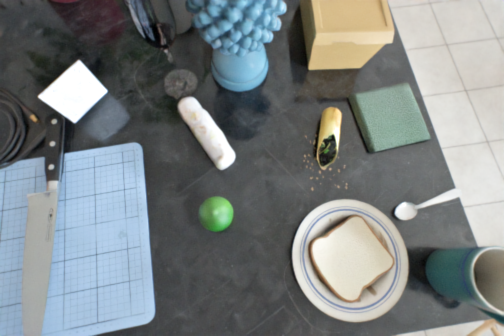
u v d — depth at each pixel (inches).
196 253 17.03
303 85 20.62
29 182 17.98
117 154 18.66
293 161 18.88
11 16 21.85
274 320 16.04
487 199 55.24
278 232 17.50
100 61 20.86
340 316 15.55
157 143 19.06
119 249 16.90
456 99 61.73
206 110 19.86
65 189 17.90
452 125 59.85
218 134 17.79
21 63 20.65
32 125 19.24
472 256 13.75
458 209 18.16
